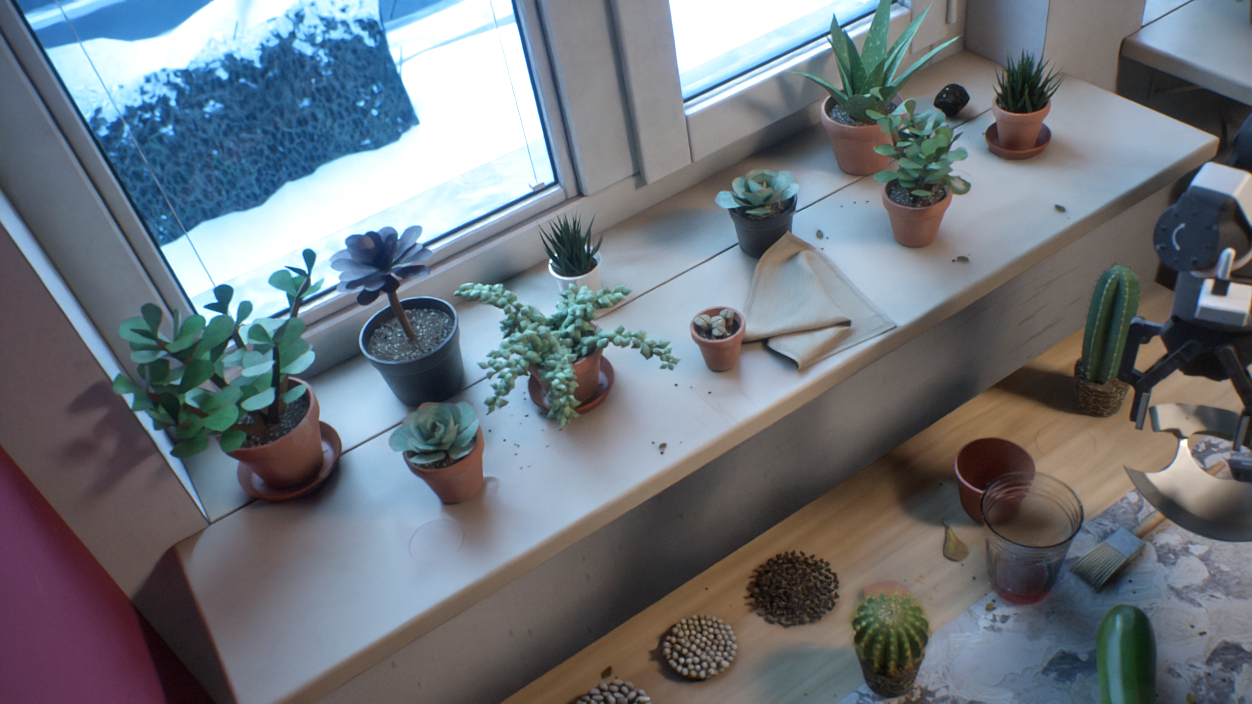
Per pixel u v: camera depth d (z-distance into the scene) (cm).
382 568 104.2
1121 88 161.5
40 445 97.3
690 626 113.4
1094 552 112.6
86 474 101.3
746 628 113.5
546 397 109.9
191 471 117.5
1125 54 155.3
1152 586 110.2
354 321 125.4
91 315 108.1
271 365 100.6
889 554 117.6
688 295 127.0
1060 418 127.9
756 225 125.0
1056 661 105.8
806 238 131.6
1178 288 97.3
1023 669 105.7
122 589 110.4
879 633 98.9
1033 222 127.7
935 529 119.1
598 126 129.5
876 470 126.2
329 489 112.7
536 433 114.3
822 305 119.8
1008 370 188.8
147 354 98.9
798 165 143.0
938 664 107.3
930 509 121.1
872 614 100.2
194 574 107.0
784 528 122.1
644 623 115.7
